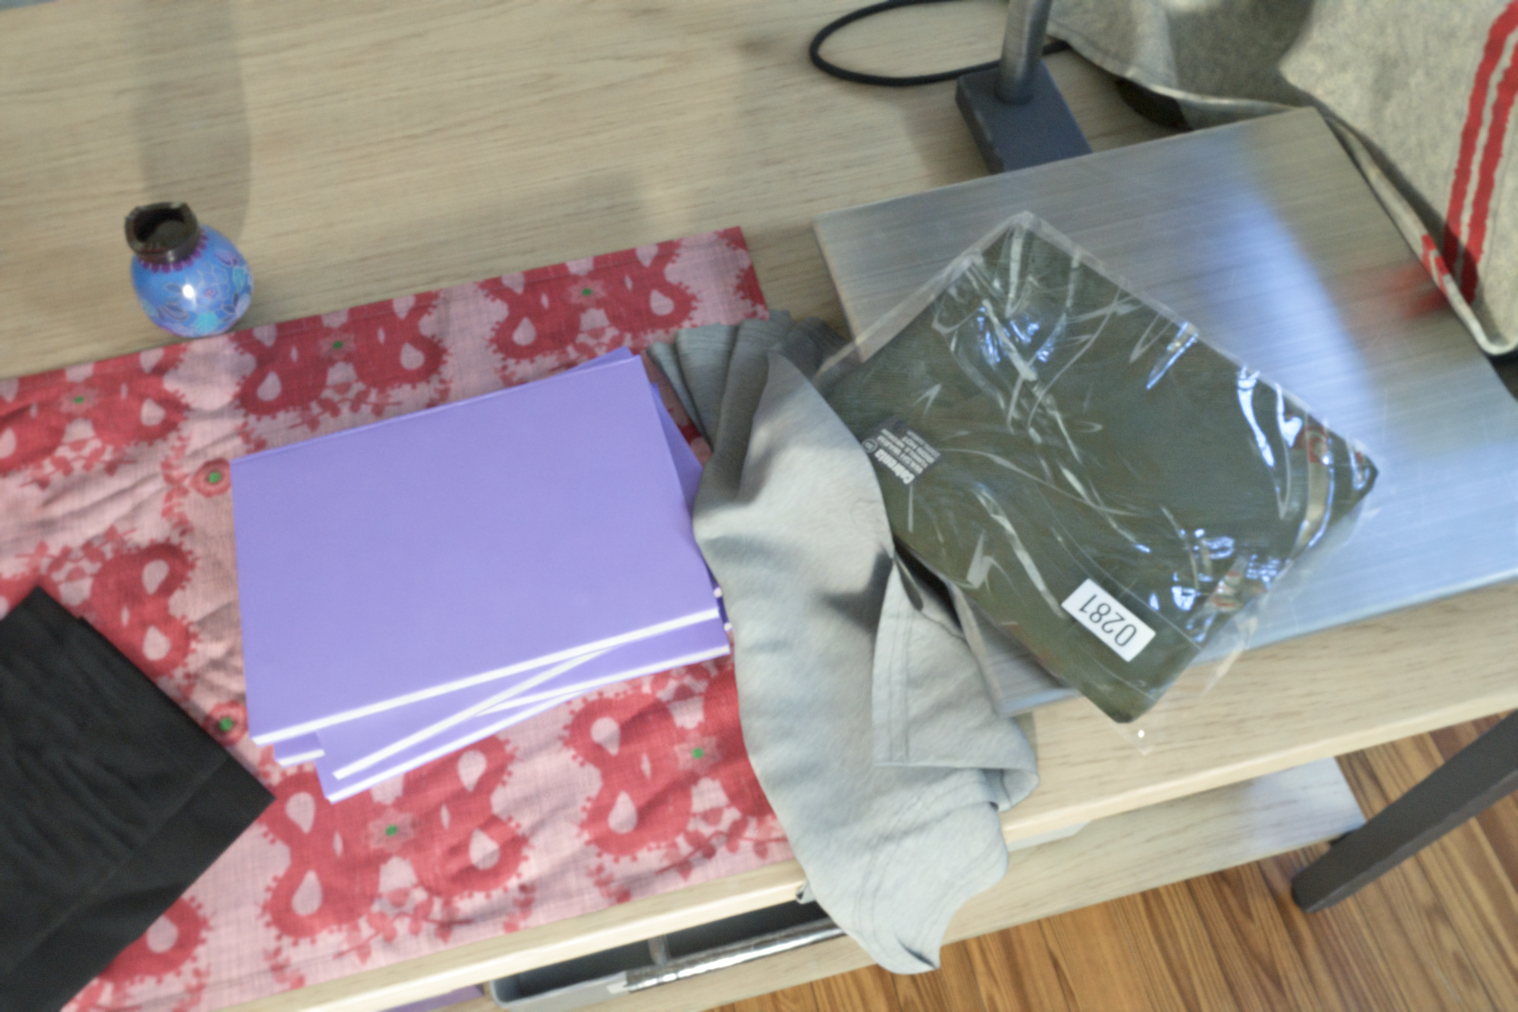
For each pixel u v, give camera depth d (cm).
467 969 59.0
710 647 64.5
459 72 88.9
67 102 88.5
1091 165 75.4
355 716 61.1
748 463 64.9
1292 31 85.9
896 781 61.0
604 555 64.3
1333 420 66.1
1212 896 145.5
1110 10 87.1
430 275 79.8
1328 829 131.0
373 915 60.2
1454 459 64.7
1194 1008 139.6
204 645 67.4
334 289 79.5
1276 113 78.4
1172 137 76.4
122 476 72.9
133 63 90.3
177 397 75.5
